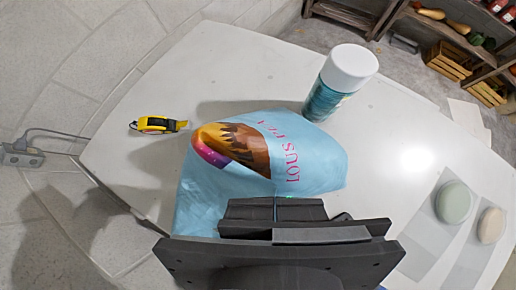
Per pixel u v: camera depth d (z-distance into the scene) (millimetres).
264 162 217
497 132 1080
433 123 329
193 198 268
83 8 289
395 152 323
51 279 141
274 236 64
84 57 384
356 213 303
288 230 67
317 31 1435
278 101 366
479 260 238
